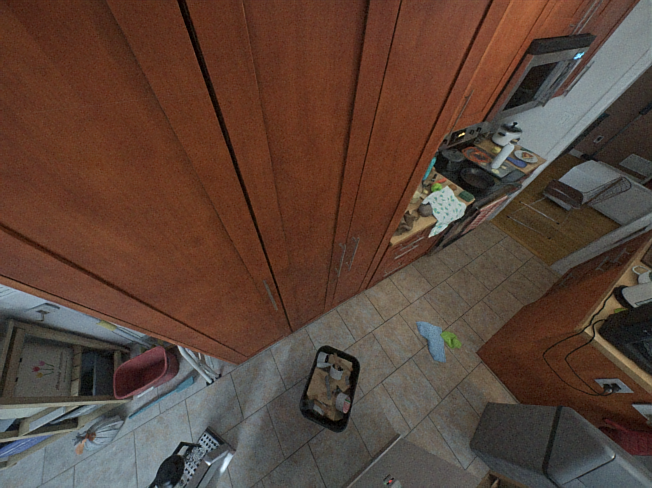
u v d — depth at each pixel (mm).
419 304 2079
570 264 2252
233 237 602
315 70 405
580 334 1112
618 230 1867
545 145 2062
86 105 284
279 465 1380
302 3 326
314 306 1565
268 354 1762
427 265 2352
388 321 1967
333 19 361
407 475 1032
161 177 398
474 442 1447
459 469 853
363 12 377
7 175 291
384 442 1469
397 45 447
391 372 1723
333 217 819
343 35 387
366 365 1746
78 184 340
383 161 729
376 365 1749
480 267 2366
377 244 1311
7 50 225
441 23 471
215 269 672
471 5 477
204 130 374
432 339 1881
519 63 1171
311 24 350
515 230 2728
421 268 2325
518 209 2972
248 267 748
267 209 594
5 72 234
